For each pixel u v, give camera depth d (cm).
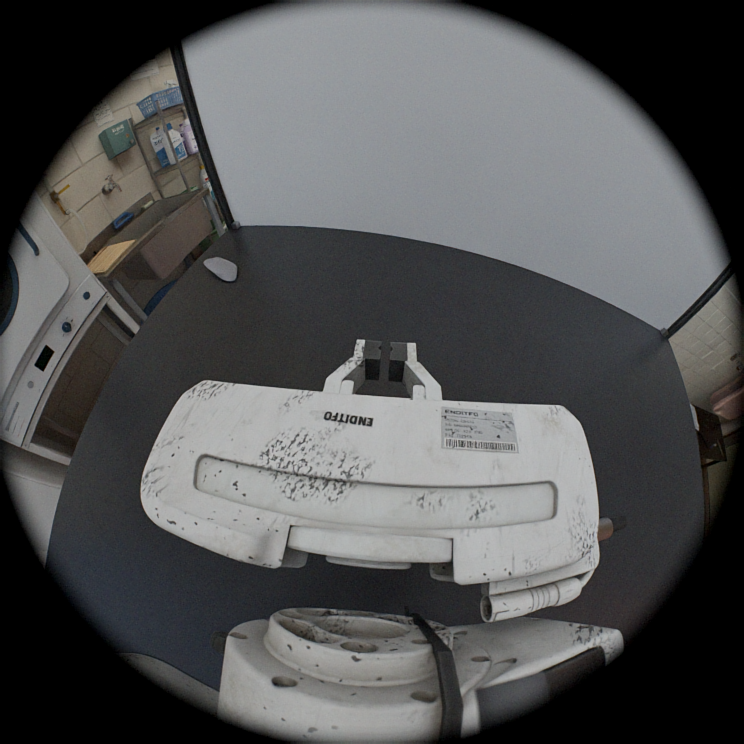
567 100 16.9
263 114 32.0
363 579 22.5
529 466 8.2
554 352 37.4
